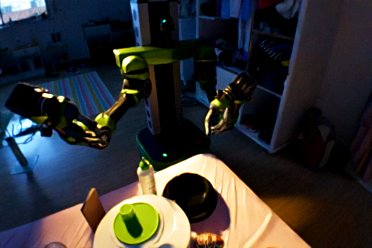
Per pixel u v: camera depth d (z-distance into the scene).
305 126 1.471
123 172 1.552
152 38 1.155
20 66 3.468
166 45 1.099
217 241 0.531
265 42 1.463
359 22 1.220
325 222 1.149
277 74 1.388
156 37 1.165
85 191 1.394
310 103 1.628
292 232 0.594
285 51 1.377
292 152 1.669
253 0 1.381
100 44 4.033
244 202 0.687
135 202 0.542
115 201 0.701
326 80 1.562
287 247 0.549
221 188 0.741
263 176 1.494
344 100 1.476
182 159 1.312
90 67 3.818
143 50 1.059
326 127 1.447
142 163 0.605
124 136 1.943
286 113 1.485
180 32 2.578
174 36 1.219
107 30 3.828
